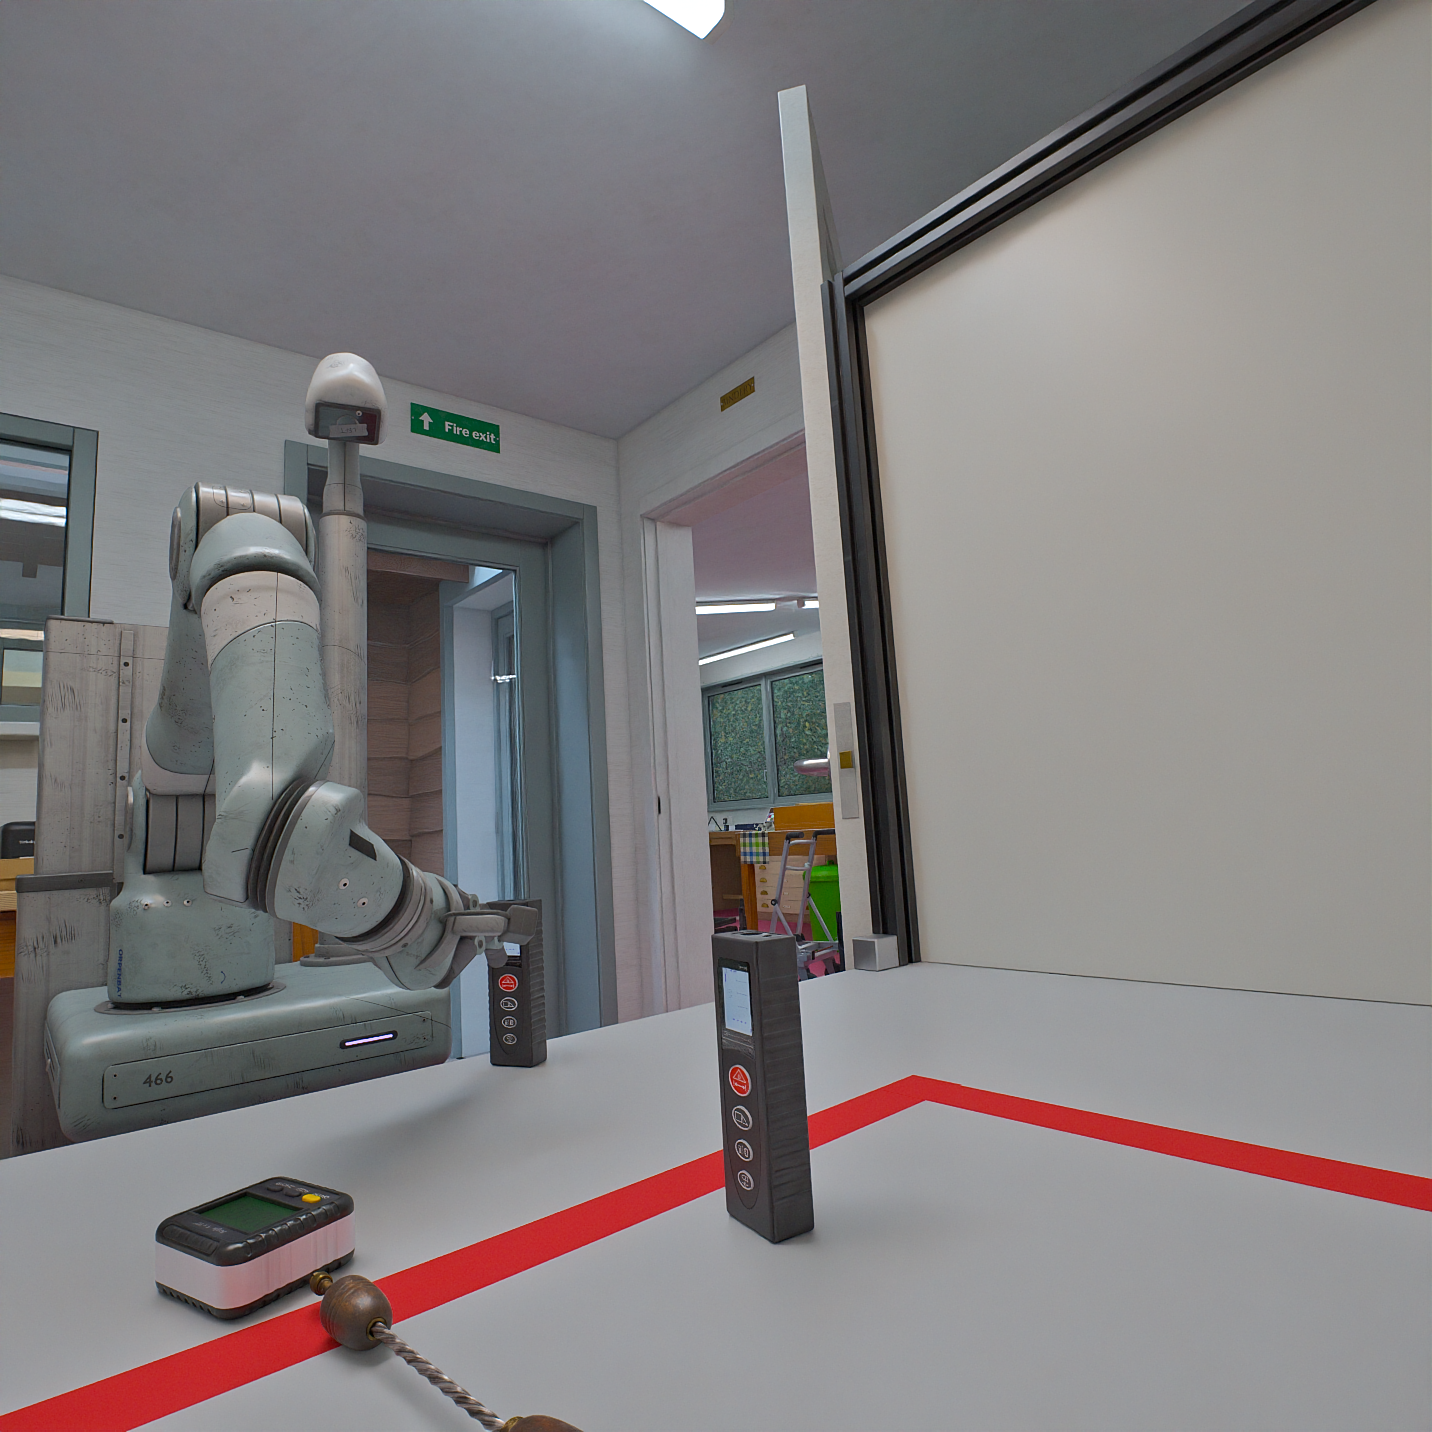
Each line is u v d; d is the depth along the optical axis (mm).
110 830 879
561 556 3101
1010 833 951
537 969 676
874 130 1778
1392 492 701
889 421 1103
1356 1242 327
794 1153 370
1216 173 814
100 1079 617
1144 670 849
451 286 2213
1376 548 708
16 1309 332
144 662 919
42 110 1589
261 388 2393
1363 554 715
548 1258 358
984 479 995
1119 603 871
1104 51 1607
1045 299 945
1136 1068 567
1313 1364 258
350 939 510
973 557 1002
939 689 1030
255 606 511
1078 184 921
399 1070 754
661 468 2938
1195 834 807
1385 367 708
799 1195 368
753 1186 372
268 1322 317
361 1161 480
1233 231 801
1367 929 702
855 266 1105
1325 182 744
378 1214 409
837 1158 449
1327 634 733
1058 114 1756
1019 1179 409
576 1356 289
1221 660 796
